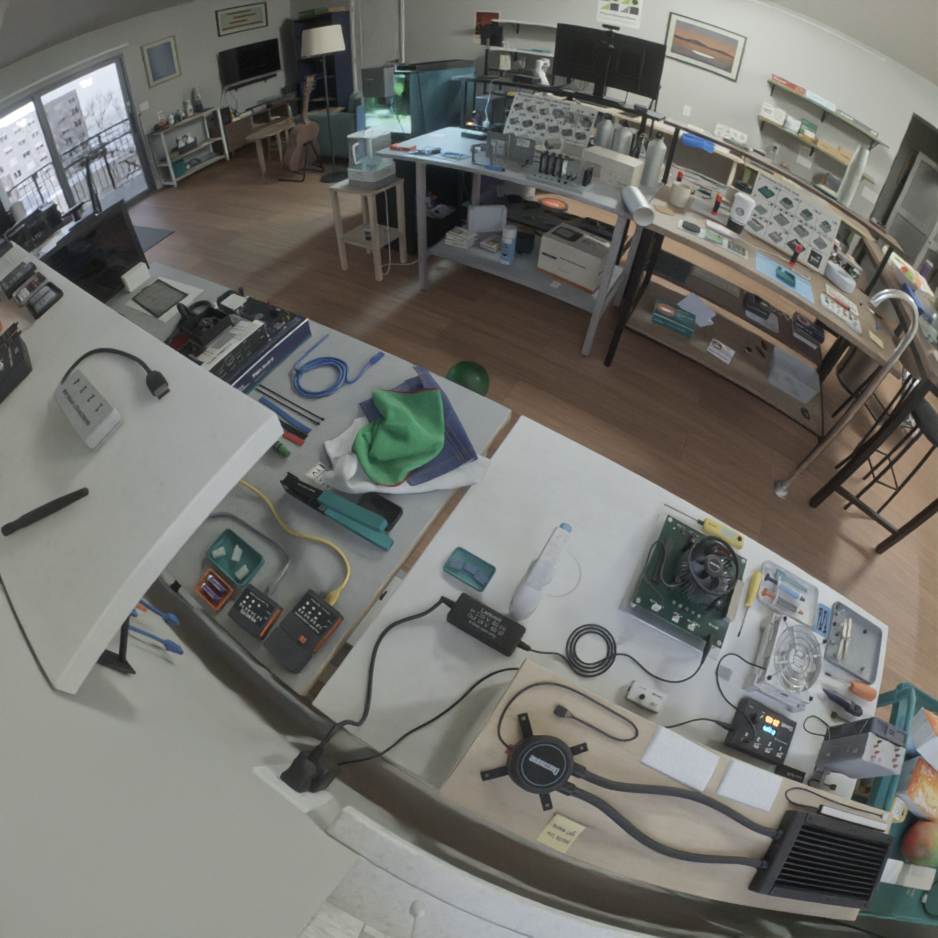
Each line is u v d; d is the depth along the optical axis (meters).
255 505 0.713
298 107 4.676
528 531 0.704
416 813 0.579
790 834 0.296
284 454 0.756
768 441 1.802
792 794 0.346
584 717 0.432
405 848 0.297
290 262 2.467
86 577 0.210
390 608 0.631
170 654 0.489
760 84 2.079
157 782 0.188
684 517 0.721
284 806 0.304
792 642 0.537
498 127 1.853
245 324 0.807
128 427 0.274
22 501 0.234
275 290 2.297
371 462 0.753
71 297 0.392
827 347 2.305
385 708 0.552
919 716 0.411
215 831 0.184
